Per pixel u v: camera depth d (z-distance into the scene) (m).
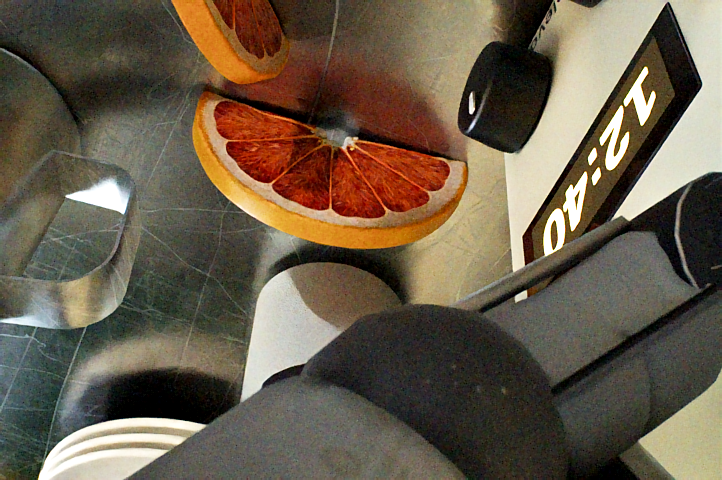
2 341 0.412
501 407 0.066
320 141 0.316
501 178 0.335
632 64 0.188
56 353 0.414
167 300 0.387
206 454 0.059
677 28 0.172
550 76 0.239
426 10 0.293
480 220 0.348
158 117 0.326
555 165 0.216
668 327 0.076
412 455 0.060
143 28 0.303
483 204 0.343
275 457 0.058
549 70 0.241
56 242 0.369
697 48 0.163
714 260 0.082
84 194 0.315
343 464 0.058
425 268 0.365
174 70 0.313
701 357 0.078
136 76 0.316
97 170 0.306
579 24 0.229
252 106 0.319
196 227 0.359
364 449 0.059
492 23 0.294
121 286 0.279
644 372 0.074
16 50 0.311
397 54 0.304
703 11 0.164
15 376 0.427
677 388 0.077
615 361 0.072
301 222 0.286
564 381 0.071
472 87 0.248
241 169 0.293
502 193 0.339
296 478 0.056
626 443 0.076
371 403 0.063
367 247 0.295
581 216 0.189
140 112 0.325
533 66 0.236
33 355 0.416
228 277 0.376
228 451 0.059
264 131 0.311
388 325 0.069
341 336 0.072
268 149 0.305
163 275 0.377
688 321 0.077
